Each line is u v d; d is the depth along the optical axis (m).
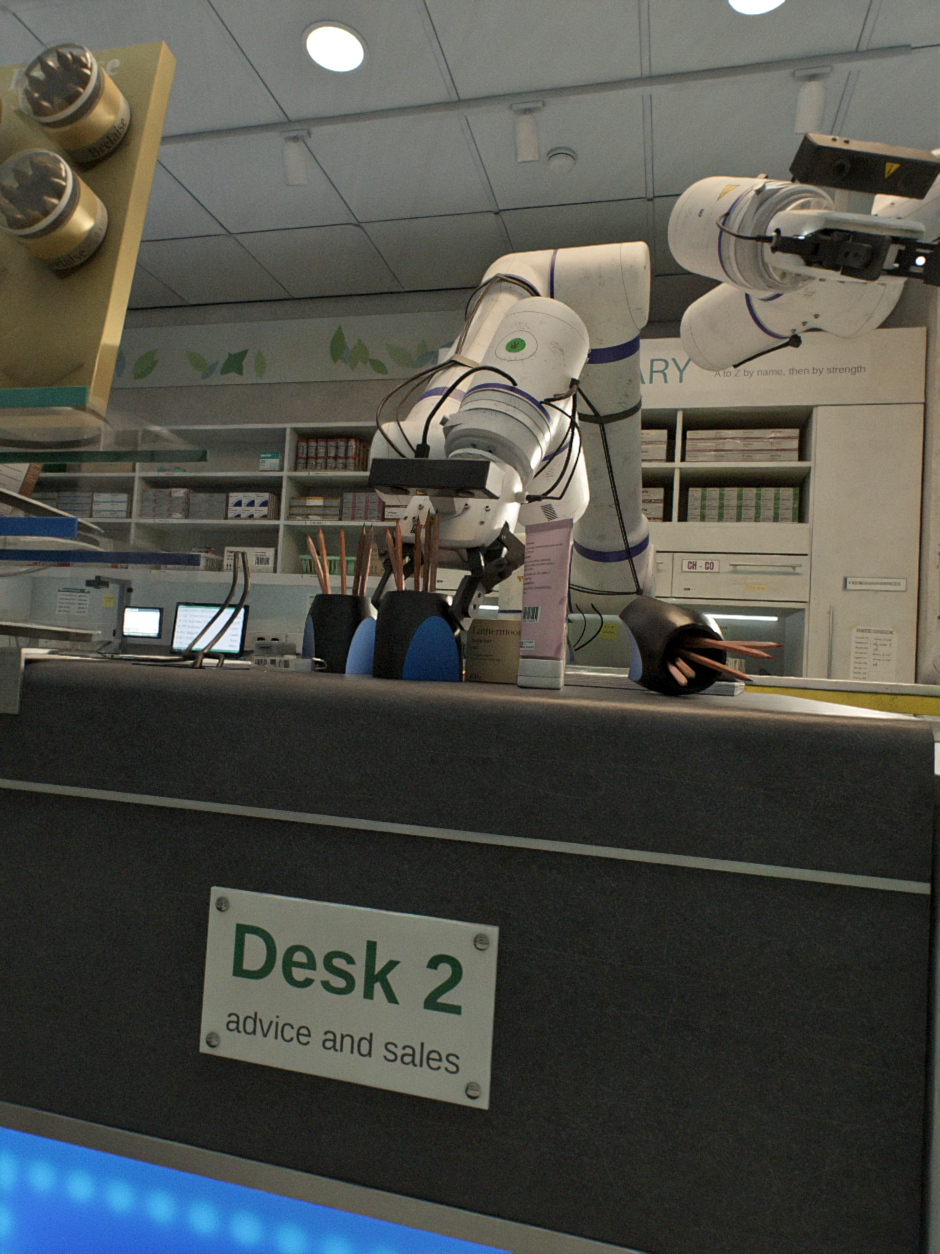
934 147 2.709
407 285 3.927
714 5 2.188
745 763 0.455
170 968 0.538
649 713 0.474
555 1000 0.474
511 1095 0.477
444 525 0.707
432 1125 0.488
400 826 0.502
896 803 0.435
